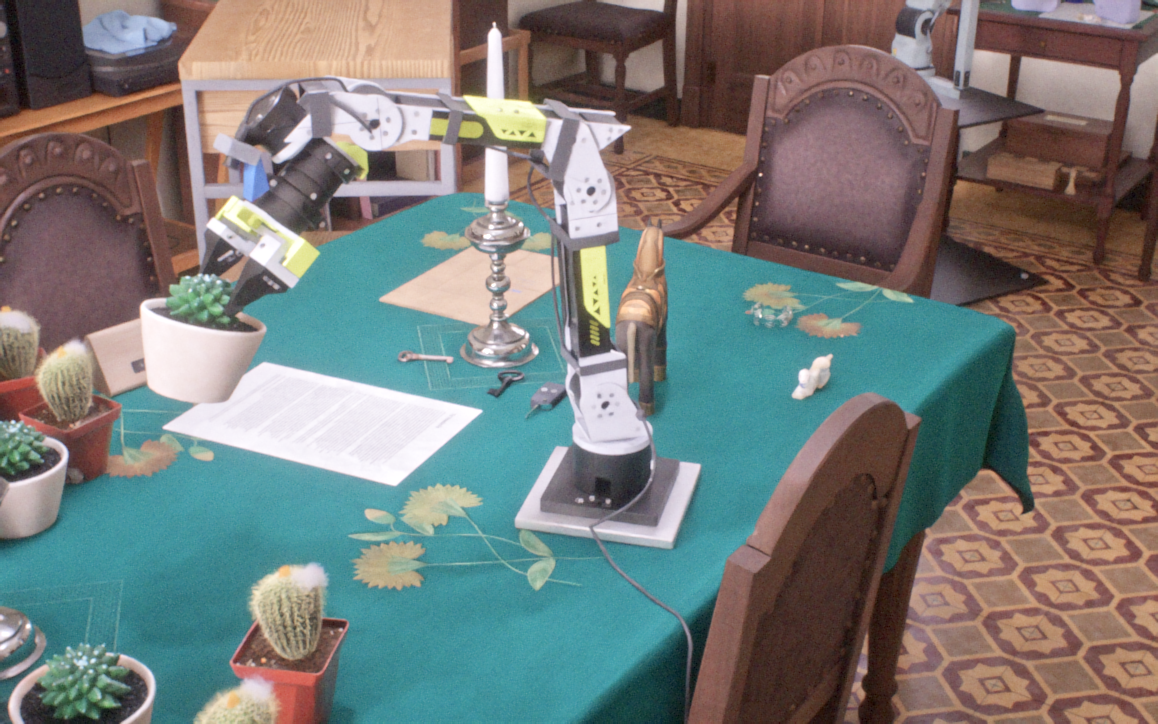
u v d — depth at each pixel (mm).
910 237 2907
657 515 1782
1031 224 5012
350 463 1945
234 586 1689
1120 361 4047
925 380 2176
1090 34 4415
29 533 1775
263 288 1542
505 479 1913
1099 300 4429
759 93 3124
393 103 1560
